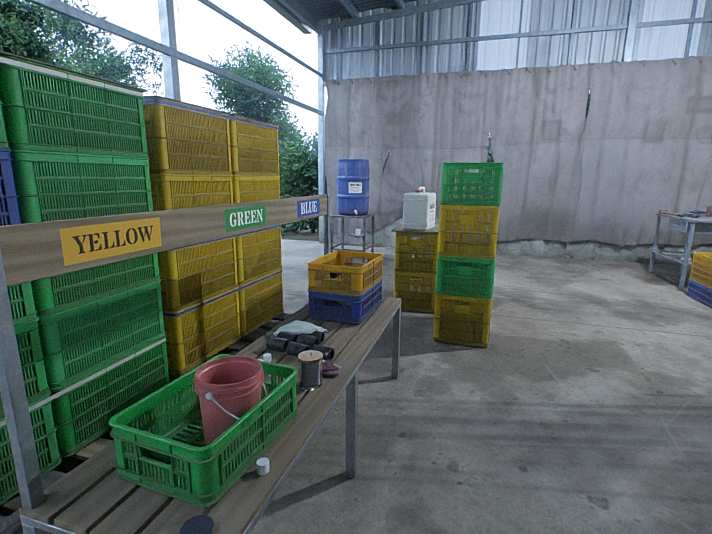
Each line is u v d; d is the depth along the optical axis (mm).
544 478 1727
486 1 6307
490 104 6407
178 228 1270
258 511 919
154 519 873
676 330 3454
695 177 5788
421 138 6788
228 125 2552
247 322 2927
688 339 3260
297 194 9300
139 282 1924
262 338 1854
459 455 1865
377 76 6959
